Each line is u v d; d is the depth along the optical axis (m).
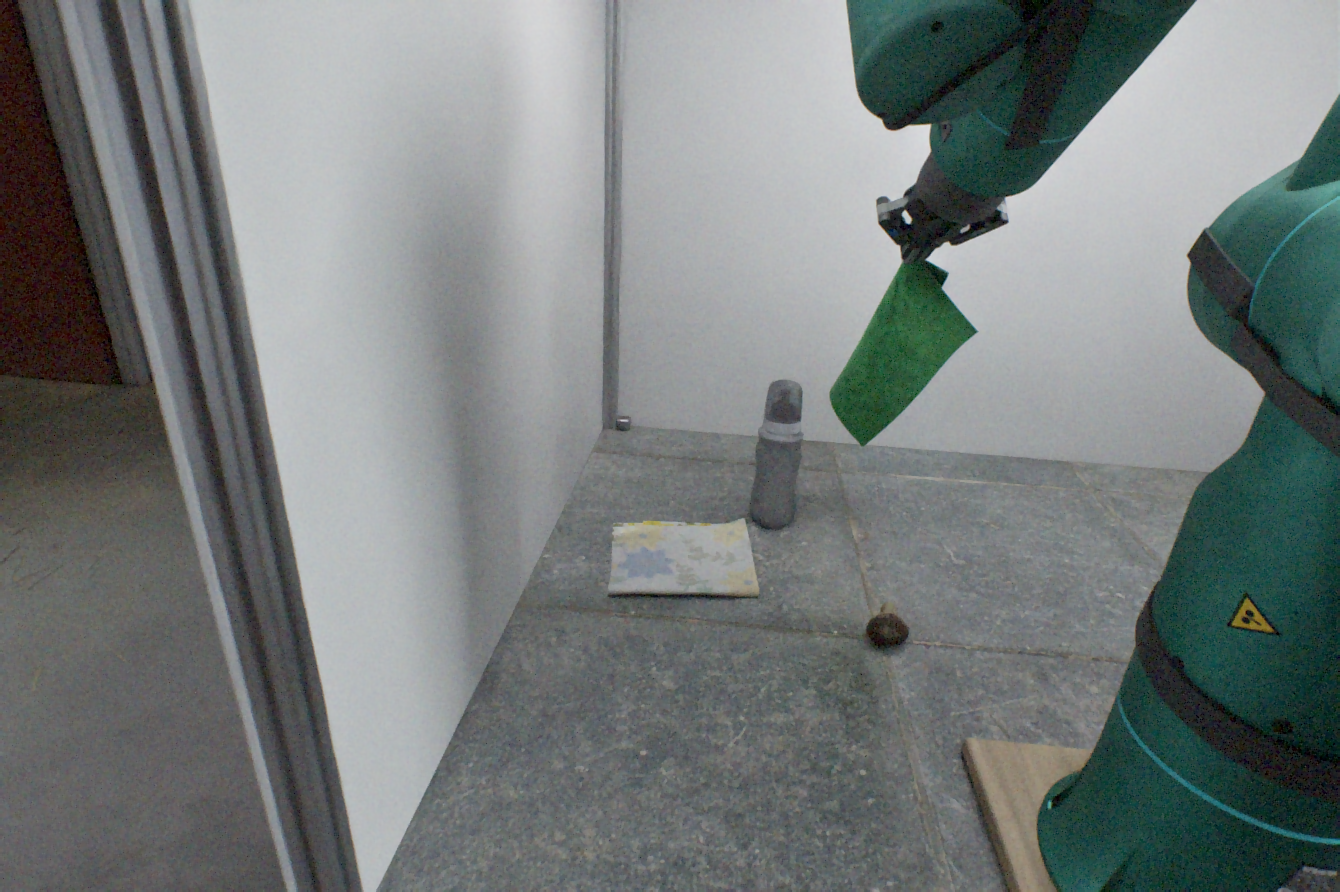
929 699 0.597
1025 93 0.437
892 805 0.499
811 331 1.022
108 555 2.094
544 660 0.619
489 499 0.583
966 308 0.989
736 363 1.051
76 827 1.314
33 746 1.473
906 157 0.922
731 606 0.703
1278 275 0.324
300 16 0.291
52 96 2.875
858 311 1.005
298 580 0.288
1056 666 0.641
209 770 1.441
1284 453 0.306
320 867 0.331
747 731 0.556
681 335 1.043
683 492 0.916
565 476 0.859
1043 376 1.016
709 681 0.605
